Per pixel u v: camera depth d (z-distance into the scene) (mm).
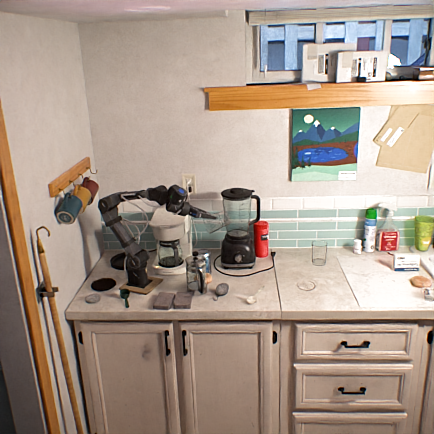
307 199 2394
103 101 2295
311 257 2365
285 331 1979
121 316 1945
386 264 2254
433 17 2109
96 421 2160
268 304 1949
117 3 1365
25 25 1649
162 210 2338
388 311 1875
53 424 1784
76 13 1653
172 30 2173
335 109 2232
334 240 2461
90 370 2069
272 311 1902
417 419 2092
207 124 2306
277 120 2283
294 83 2263
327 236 2456
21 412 1737
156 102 2284
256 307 1930
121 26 2179
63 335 1945
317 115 2246
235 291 2063
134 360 2050
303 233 2457
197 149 2349
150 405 2125
